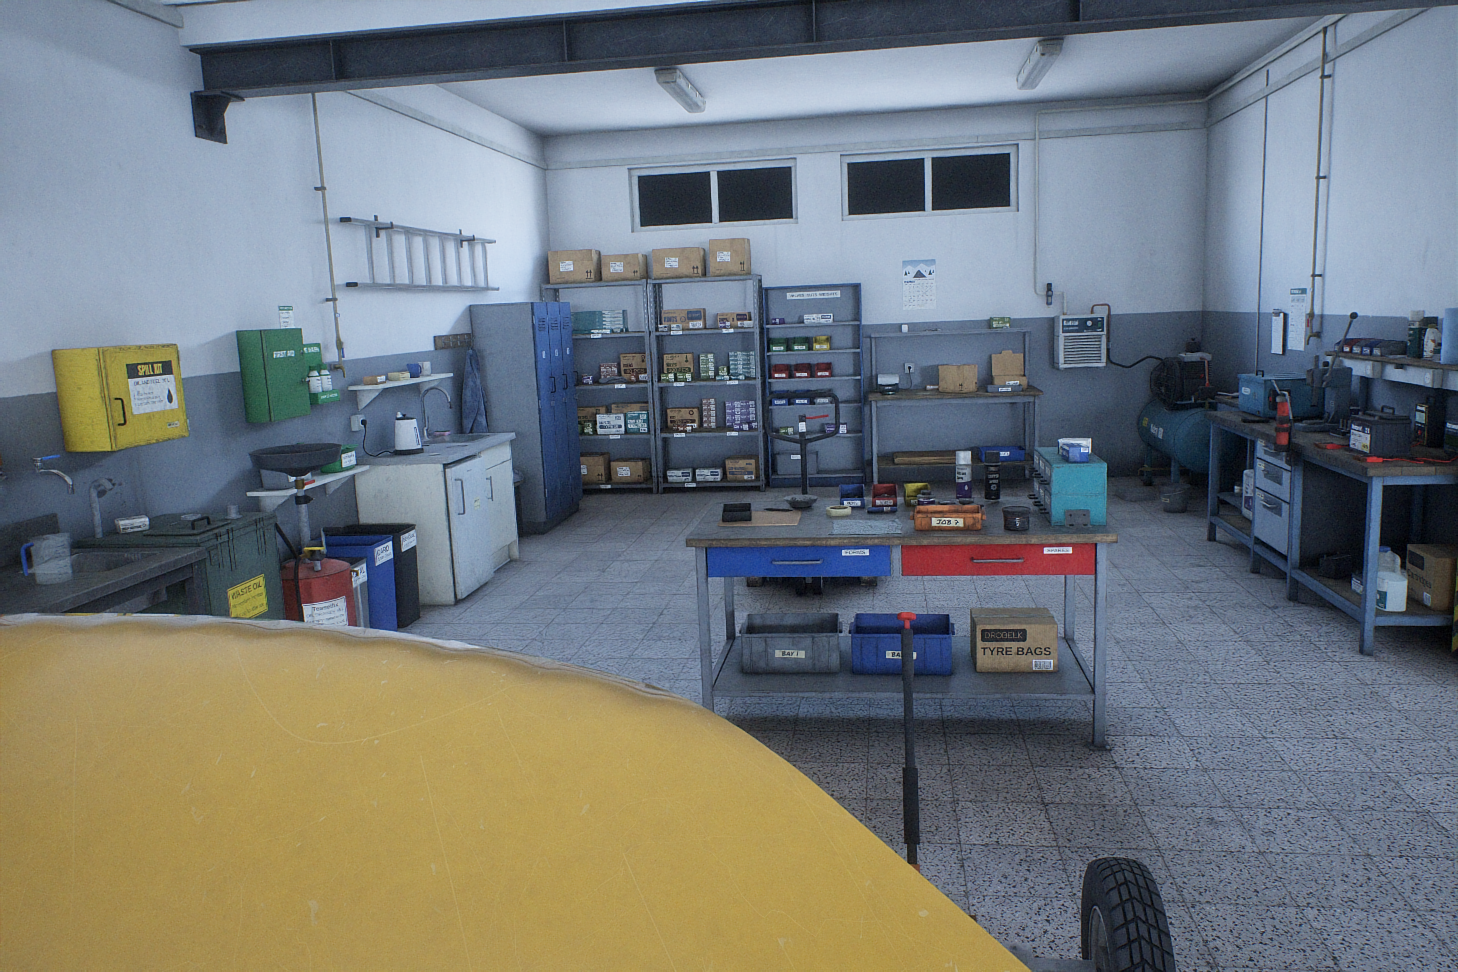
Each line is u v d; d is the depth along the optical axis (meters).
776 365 10.280
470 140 8.391
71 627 0.600
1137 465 9.999
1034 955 2.828
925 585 6.526
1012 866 3.273
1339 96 6.711
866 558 4.099
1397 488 5.753
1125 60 7.966
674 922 0.445
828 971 0.433
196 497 5.008
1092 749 4.075
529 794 0.491
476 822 0.479
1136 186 9.595
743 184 10.223
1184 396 8.677
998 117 9.659
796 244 10.094
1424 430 5.332
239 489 5.341
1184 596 6.057
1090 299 9.810
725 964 0.432
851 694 4.192
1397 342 5.735
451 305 8.004
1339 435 5.815
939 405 10.160
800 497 4.757
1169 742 4.118
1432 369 5.159
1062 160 9.644
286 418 5.497
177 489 4.875
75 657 0.570
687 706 0.542
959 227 9.864
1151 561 6.867
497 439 7.204
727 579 4.891
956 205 9.985
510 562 7.616
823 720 4.483
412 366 7.052
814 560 4.129
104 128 4.459
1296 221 7.445
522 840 0.472
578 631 5.890
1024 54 7.622
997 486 4.614
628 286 10.383
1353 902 3.006
